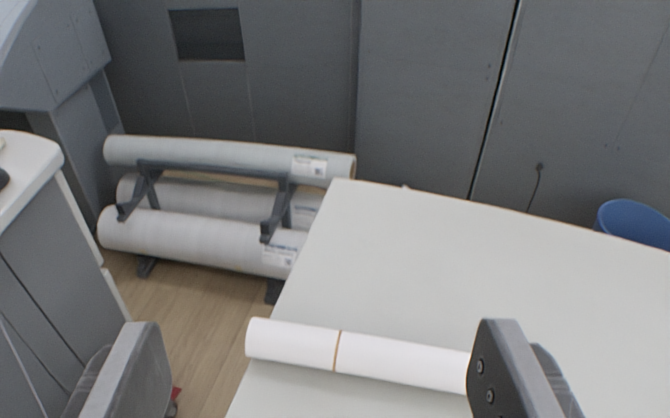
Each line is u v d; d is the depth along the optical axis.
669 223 1.230
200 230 1.597
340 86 1.629
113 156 1.670
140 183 1.619
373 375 0.494
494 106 1.349
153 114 2.055
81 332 0.969
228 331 1.651
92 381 0.101
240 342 1.620
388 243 0.611
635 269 0.535
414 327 0.540
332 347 0.493
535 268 0.558
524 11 1.065
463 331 0.528
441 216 0.624
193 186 1.723
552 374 0.085
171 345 1.658
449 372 0.461
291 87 1.708
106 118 1.746
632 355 0.478
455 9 1.142
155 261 1.855
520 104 1.300
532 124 1.336
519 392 0.078
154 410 0.110
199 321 1.692
